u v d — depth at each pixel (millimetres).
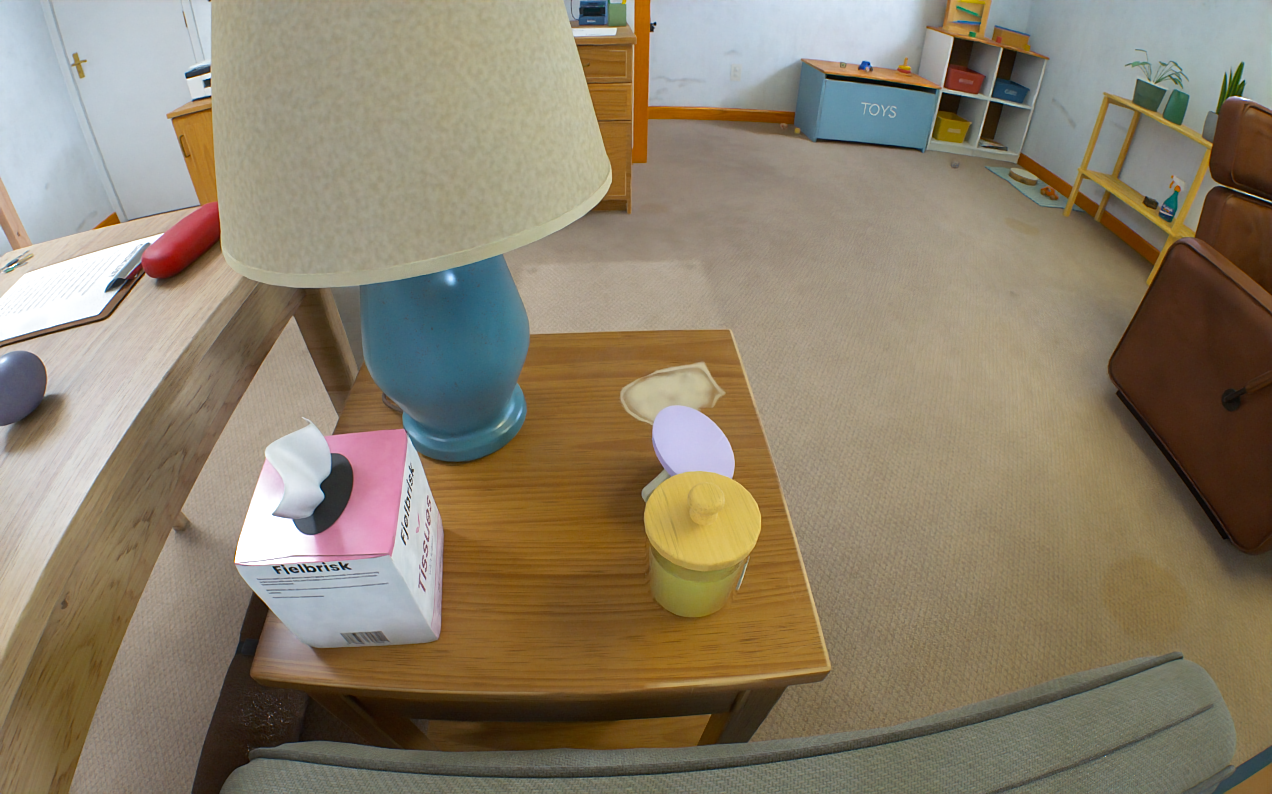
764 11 3038
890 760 328
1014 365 1636
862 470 1325
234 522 1195
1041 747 314
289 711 805
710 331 705
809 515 1232
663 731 740
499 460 550
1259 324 912
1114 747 301
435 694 388
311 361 1641
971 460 1341
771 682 397
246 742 716
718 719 560
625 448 562
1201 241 1112
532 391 623
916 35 3090
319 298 767
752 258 2081
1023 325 1811
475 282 438
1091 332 1802
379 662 397
